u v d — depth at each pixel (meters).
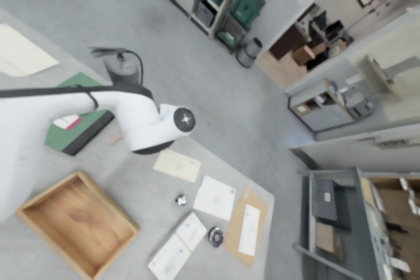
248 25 2.017
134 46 1.546
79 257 0.357
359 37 3.746
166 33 1.861
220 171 0.683
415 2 2.942
